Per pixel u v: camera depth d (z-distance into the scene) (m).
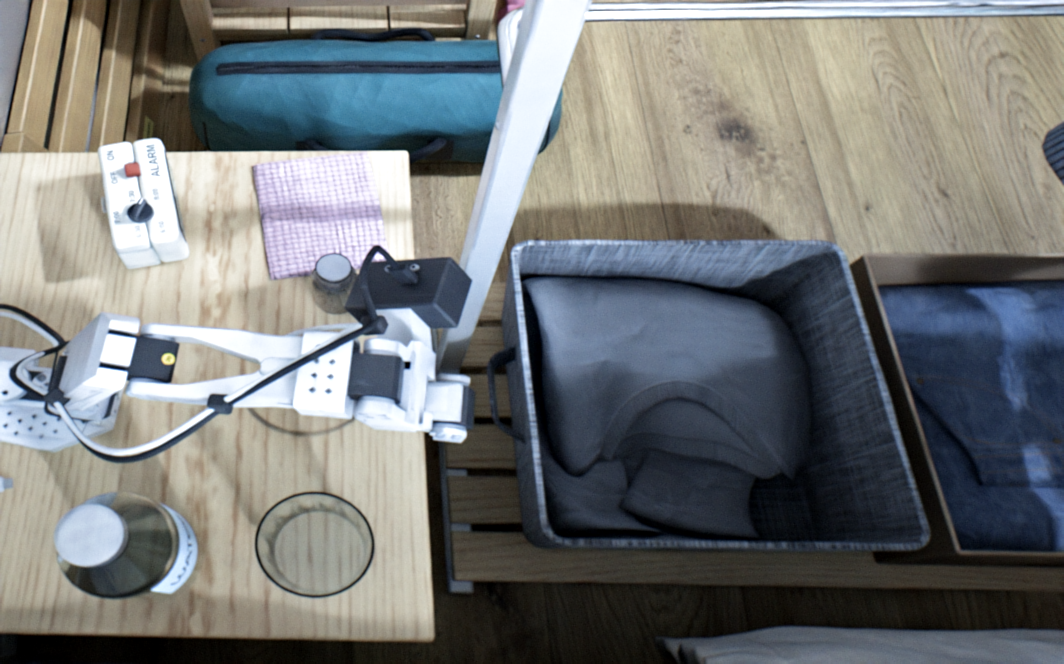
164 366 0.715
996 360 1.239
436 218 1.575
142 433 0.906
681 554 1.210
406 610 0.818
